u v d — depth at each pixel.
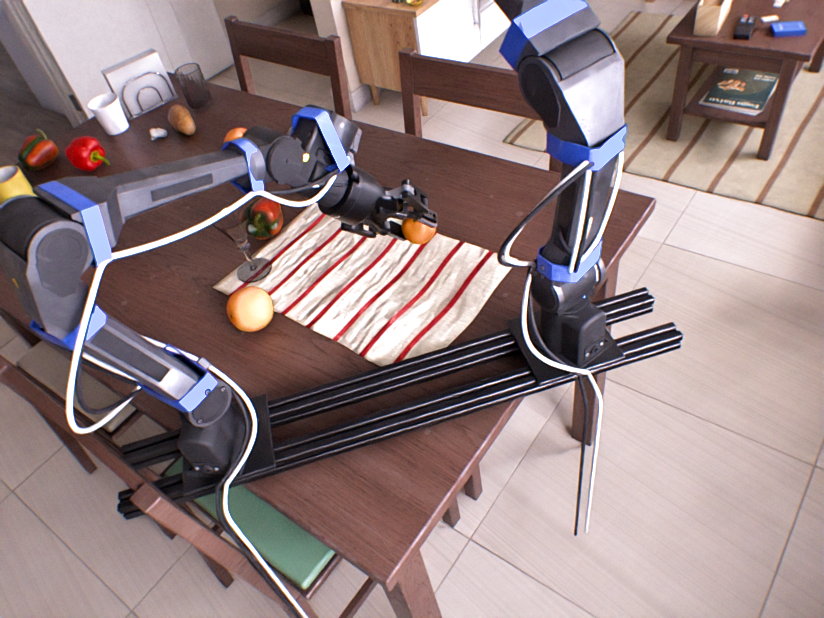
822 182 2.215
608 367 0.916
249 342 1.080
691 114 2.412
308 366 1.022
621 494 1.581
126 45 3.174
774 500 1.511
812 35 2.066
